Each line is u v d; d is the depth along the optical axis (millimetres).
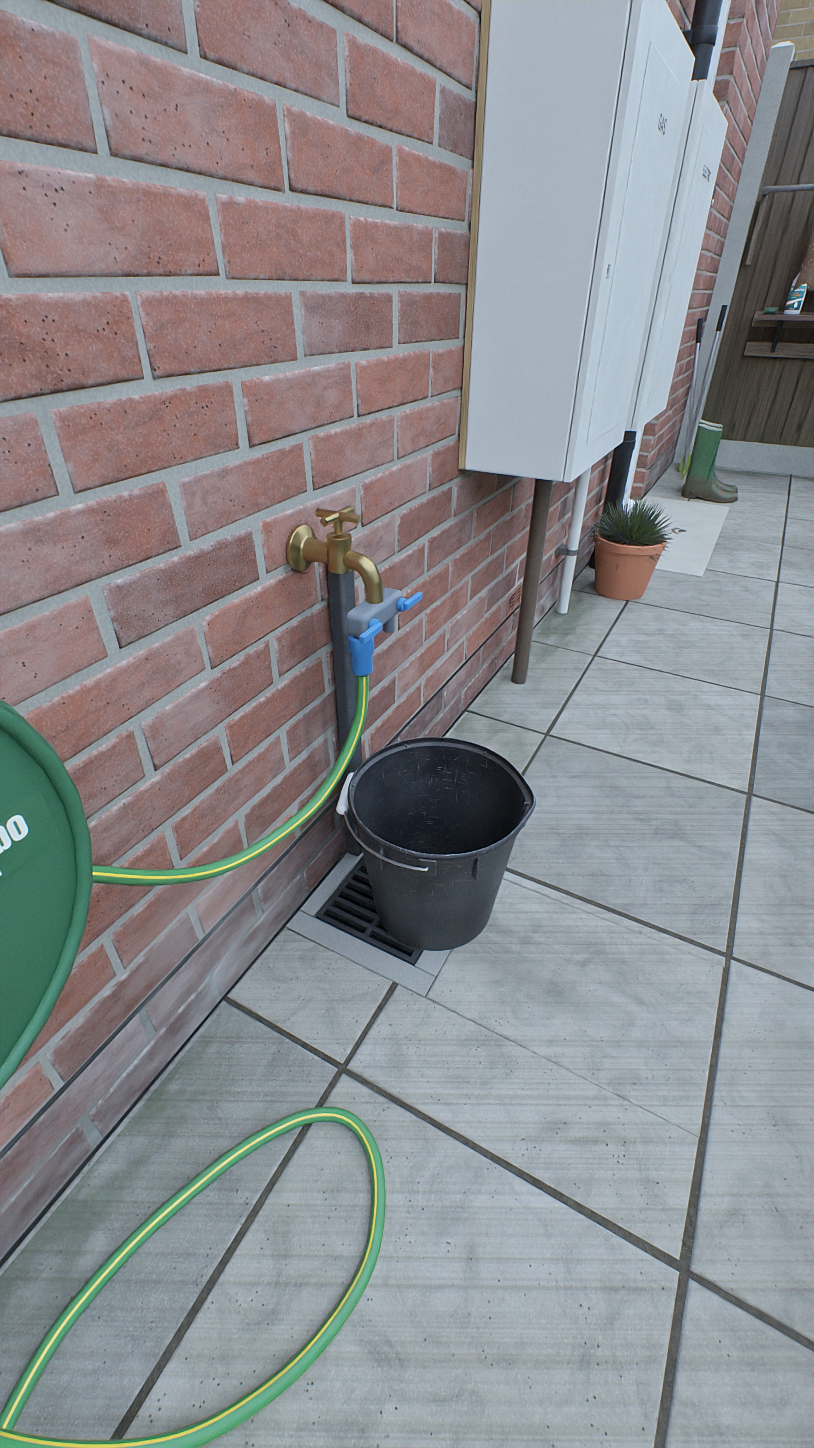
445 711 1481
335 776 842
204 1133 800
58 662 549
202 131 525
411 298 872
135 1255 697
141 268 513
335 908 1094
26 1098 657
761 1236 710
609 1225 721
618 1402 603
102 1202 736
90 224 468
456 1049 889
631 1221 724
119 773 645
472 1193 746
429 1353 632
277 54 569
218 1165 755
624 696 1663
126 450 549
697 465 3150
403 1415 596
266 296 640
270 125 583
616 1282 678
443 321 967
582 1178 759
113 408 527
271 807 923
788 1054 881
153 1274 684
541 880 1147
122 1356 630
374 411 868
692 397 3376
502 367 1032
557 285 937
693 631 1980
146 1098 834
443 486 1134
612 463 2216
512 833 876
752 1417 594
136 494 570
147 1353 632
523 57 824
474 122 887
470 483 1230
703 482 3179
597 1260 693
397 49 708
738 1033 906
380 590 773
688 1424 590
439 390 1015
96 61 439
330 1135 798
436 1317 655
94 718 598
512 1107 826
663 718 1578
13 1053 359
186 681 697
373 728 1161
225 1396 607
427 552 1153
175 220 527
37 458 482
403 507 1024
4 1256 710
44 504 500
